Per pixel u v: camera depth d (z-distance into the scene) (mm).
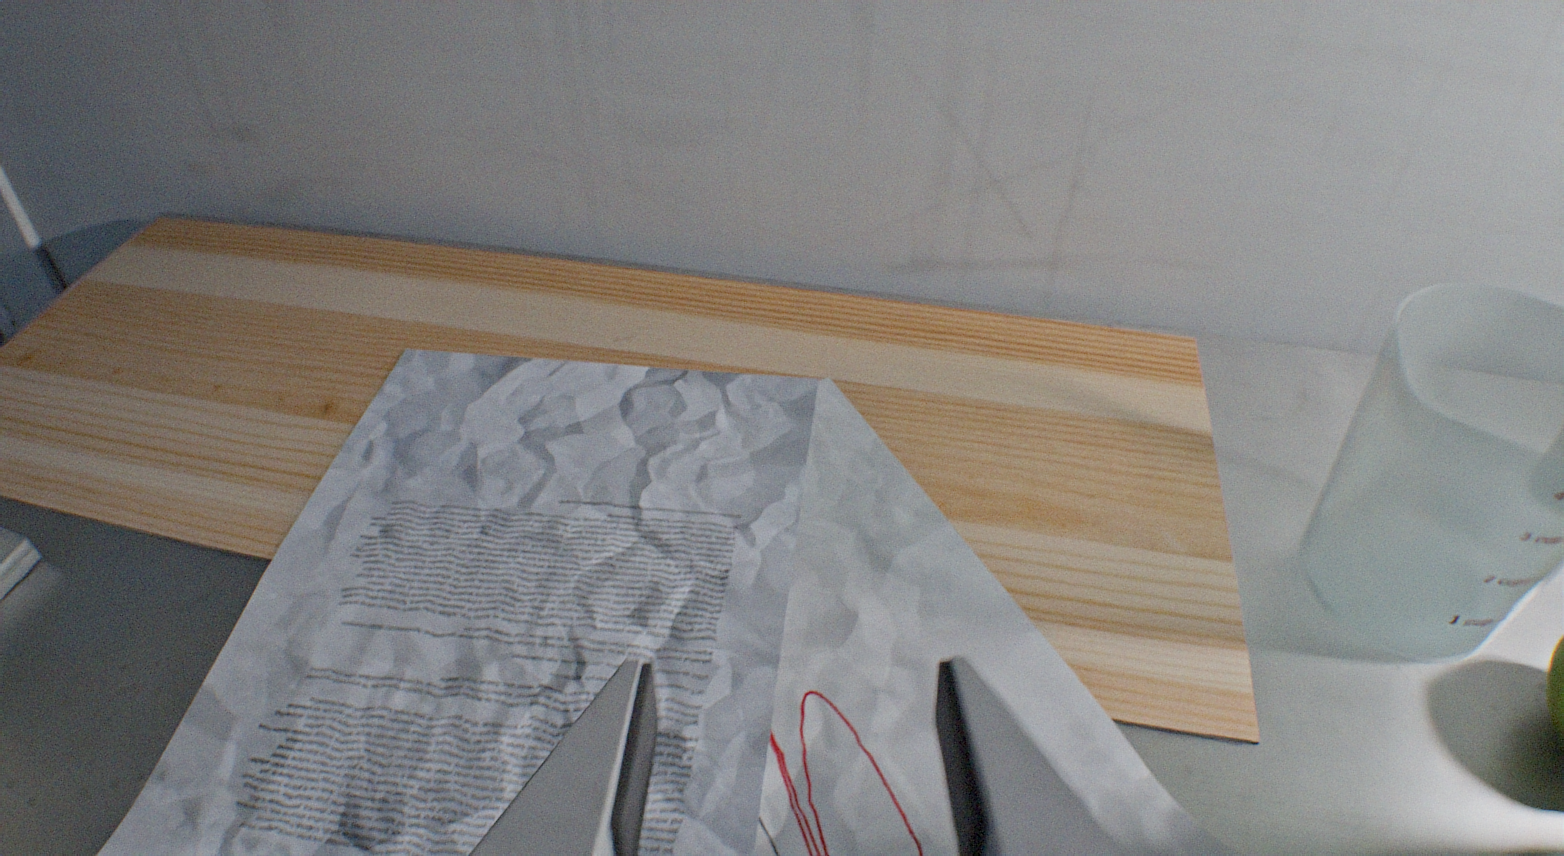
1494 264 517
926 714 383
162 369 549
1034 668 397
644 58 550
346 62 592
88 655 402
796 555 443
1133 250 567
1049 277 592
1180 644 407
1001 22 493
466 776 364
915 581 432
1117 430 508
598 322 580
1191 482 479
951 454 494
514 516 461
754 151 576
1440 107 467
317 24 577
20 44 631
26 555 433
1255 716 380
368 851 341
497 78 579
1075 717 381
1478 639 408
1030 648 405
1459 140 476
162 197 706
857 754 371
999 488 476
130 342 569
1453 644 388
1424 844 338
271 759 367
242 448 498
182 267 632
